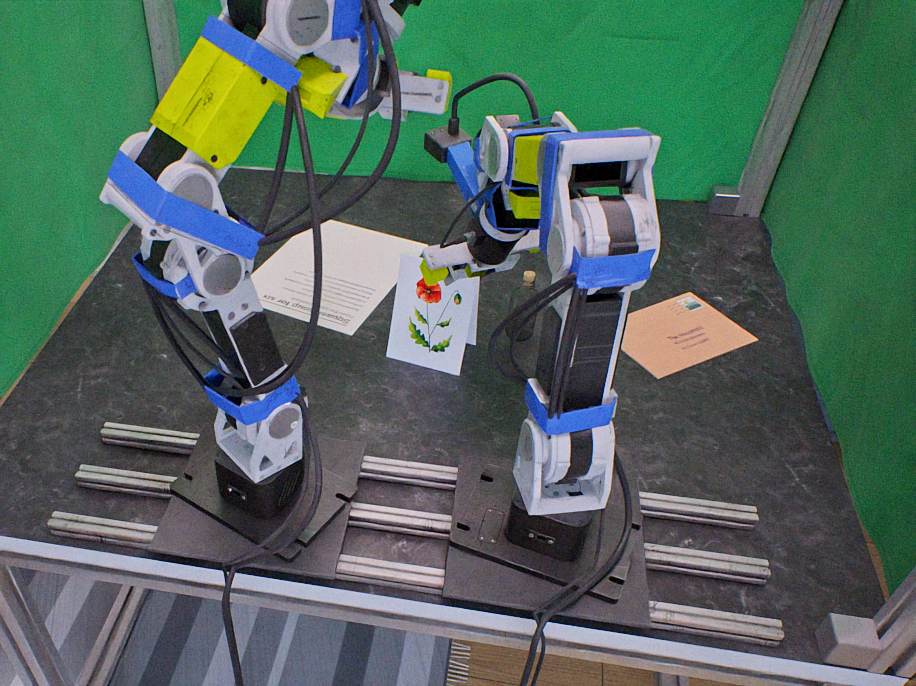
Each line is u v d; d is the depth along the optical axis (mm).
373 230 1389
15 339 1110
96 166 1278
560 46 1309
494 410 1060
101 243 1323
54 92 1128
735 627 799
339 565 863
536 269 1293
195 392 1099
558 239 662
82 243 1269
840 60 1159
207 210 615
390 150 597
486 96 1384
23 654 1153
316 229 614
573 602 817
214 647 1712
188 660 1691
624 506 904
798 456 990
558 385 709
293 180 1524
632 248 632
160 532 893
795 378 1092
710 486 958
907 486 840
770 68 1270
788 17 1218
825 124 1162
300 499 796
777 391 1074
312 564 857
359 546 907
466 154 948
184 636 1732
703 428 1028
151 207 598
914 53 945
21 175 1079
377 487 969
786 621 826
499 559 847
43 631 1170
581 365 732
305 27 579
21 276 1104
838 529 908
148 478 961
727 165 1387
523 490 821
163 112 618
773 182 1354
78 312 1237
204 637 1730
